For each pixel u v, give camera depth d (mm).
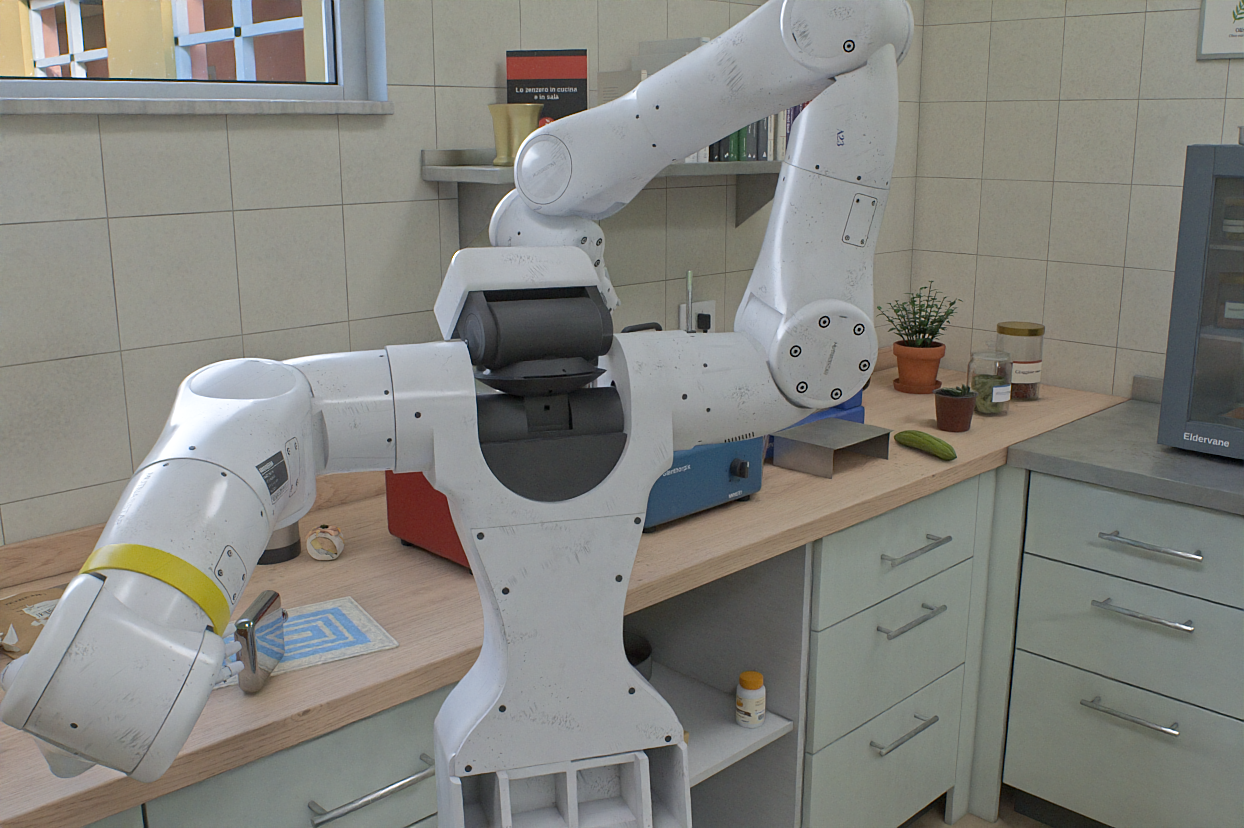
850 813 2267
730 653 2213
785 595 2089
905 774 2399
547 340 929
